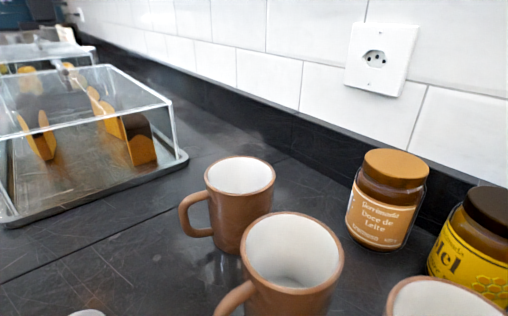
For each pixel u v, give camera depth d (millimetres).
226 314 182
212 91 687
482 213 223
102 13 1388
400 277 294
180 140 588
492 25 261
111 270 301
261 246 255
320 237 237
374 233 304
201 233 311
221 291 279
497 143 286
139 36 1057
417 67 324
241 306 265
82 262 310
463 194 305
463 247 238
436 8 292
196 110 755
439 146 331
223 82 676
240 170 346
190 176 465
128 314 258
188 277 293
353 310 262
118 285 285
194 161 510
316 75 445
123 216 377
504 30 256
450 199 318
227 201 275
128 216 377
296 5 434
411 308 202
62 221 368
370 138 395
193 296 274
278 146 543
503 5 251
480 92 284
